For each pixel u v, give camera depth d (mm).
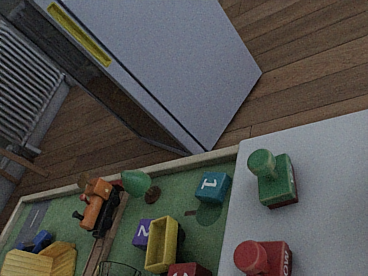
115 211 617
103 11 889
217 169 529
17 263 611
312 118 1063
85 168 1847
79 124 2269
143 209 587
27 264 622
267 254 260
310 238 269
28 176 2315
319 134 320
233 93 1255
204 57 1131
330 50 1184
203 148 1255
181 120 1137
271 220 300
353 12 1219
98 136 1975
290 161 306
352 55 1107
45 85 2550
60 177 1984
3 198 2275
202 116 1190
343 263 244
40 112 2504
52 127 2583
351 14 1220
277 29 1456
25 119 2512
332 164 294
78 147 2065
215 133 1249
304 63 1229
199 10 1072
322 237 264
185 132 1160
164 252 433
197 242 471
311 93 1125
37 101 2615
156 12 983
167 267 431
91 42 892
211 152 535
